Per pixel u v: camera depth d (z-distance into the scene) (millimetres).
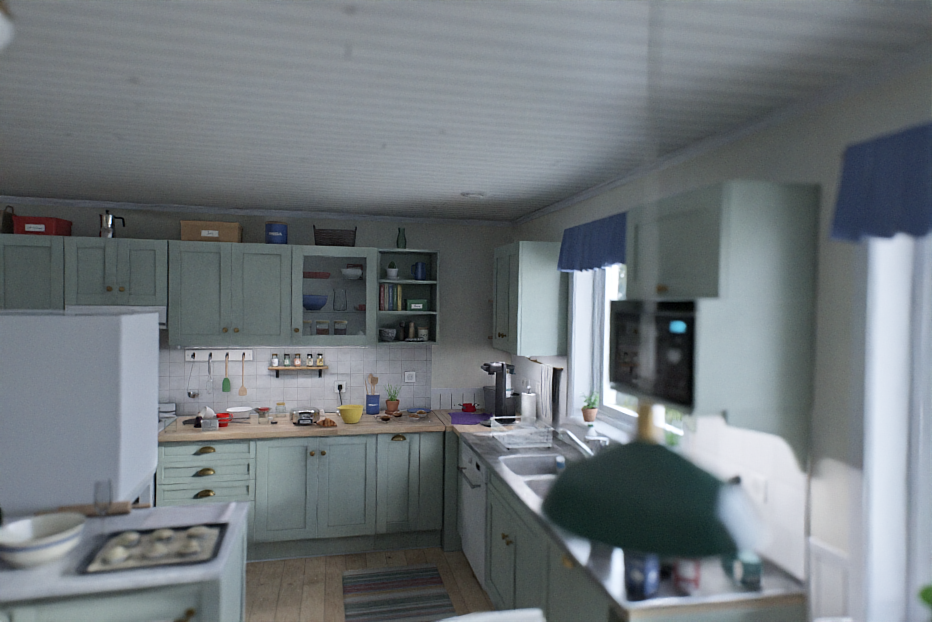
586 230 3383
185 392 4421
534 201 3914
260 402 4534
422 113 2098
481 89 1852
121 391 2665
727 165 2293
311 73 1748
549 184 3337
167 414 4367
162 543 2255
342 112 2105
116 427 2659
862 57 1605
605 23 1409
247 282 4186
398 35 1486
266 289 4214
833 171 1820
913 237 1518
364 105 2024
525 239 4646
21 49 1646
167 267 4081
